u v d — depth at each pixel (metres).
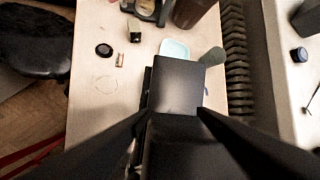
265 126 0.470
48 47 0.487
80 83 0.294
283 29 0.292
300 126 0.265
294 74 0.283
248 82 0.501
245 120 0.458
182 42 0.406
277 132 0.431
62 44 0.501
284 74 0.280
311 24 0.282
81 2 0.318
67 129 0.275
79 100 0.289
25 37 0.455
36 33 0.477
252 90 0.524
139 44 0.356
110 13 0.339
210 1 0.285
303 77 0.295
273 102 0.444
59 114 0.913
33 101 0.873
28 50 0.457
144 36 0.364
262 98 0.483
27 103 0.861
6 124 0.813
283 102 0.281
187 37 0.416
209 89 0.418
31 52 0.462
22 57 0.443
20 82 0.793
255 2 0.516
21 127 0.835
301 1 0.341
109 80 0.316
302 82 0.290
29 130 0.847
